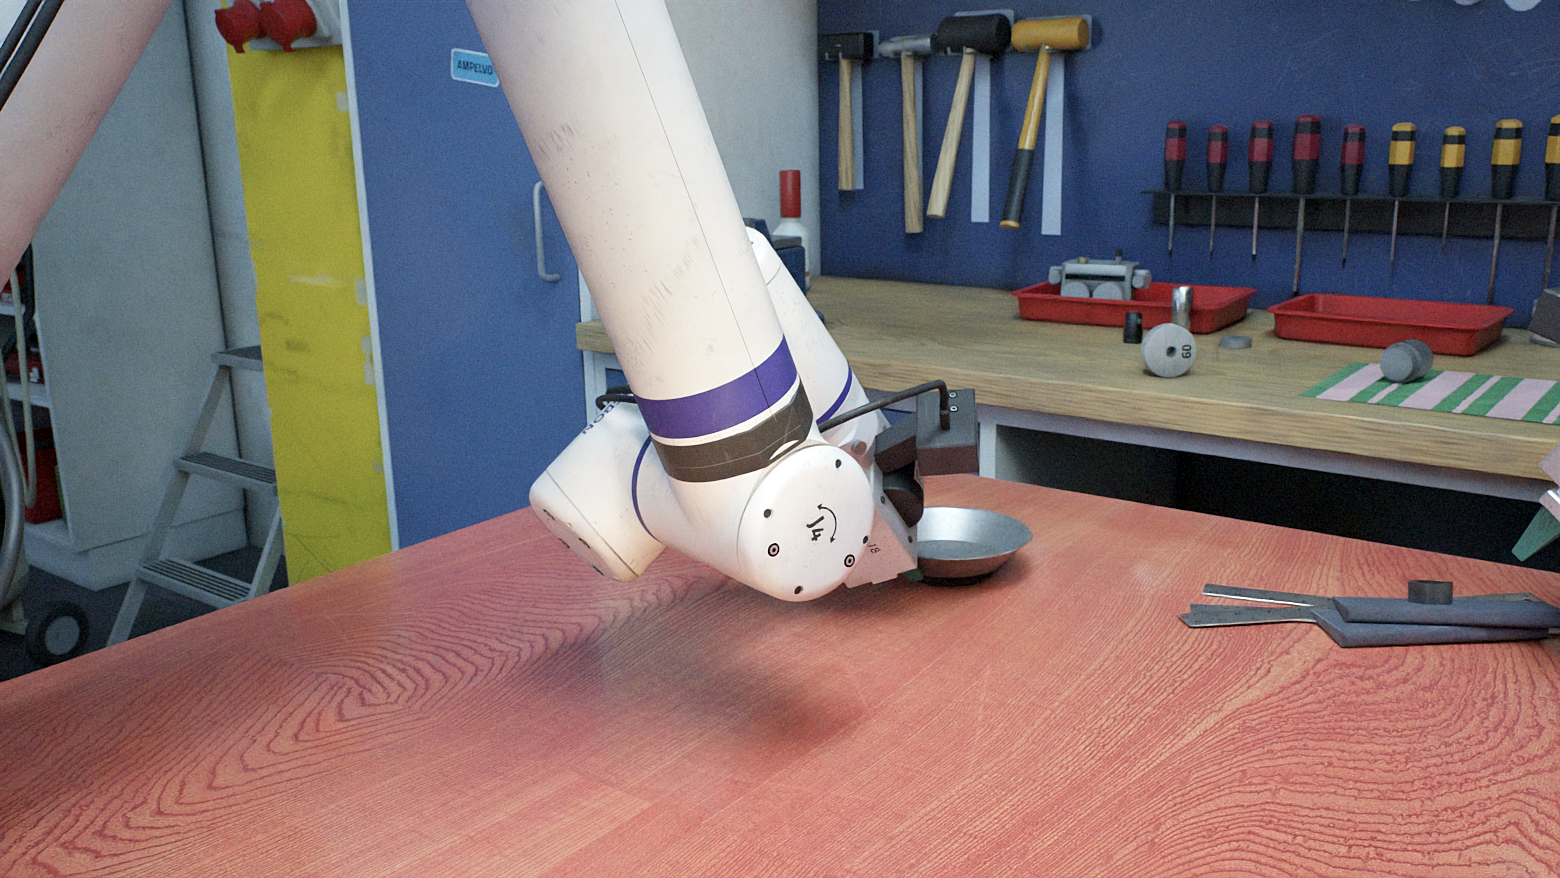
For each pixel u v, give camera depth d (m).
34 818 0.821
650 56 0.697
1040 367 1.595
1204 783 0.834
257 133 2.578
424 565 1.256
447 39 2.072
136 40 0.697
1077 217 2.121
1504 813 0.792
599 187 0.713
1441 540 1.910
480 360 2.184
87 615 3.428
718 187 0.743
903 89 2.226
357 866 0.762
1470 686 0.960
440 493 2.324
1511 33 1.709
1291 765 0.854
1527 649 1.020
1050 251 2.162
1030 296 1.894
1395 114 1.811
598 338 1.956
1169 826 0.786
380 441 2.542
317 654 1.058
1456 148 1.728
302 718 0.948
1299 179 1.853
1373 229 1.845
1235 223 1.958
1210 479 2.100
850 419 0.972
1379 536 1.961
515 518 1.392
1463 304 1.734
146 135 3.538
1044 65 2.047
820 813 0.808
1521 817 0.788
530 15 0.672
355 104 2.243
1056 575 1.196
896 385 1.653
